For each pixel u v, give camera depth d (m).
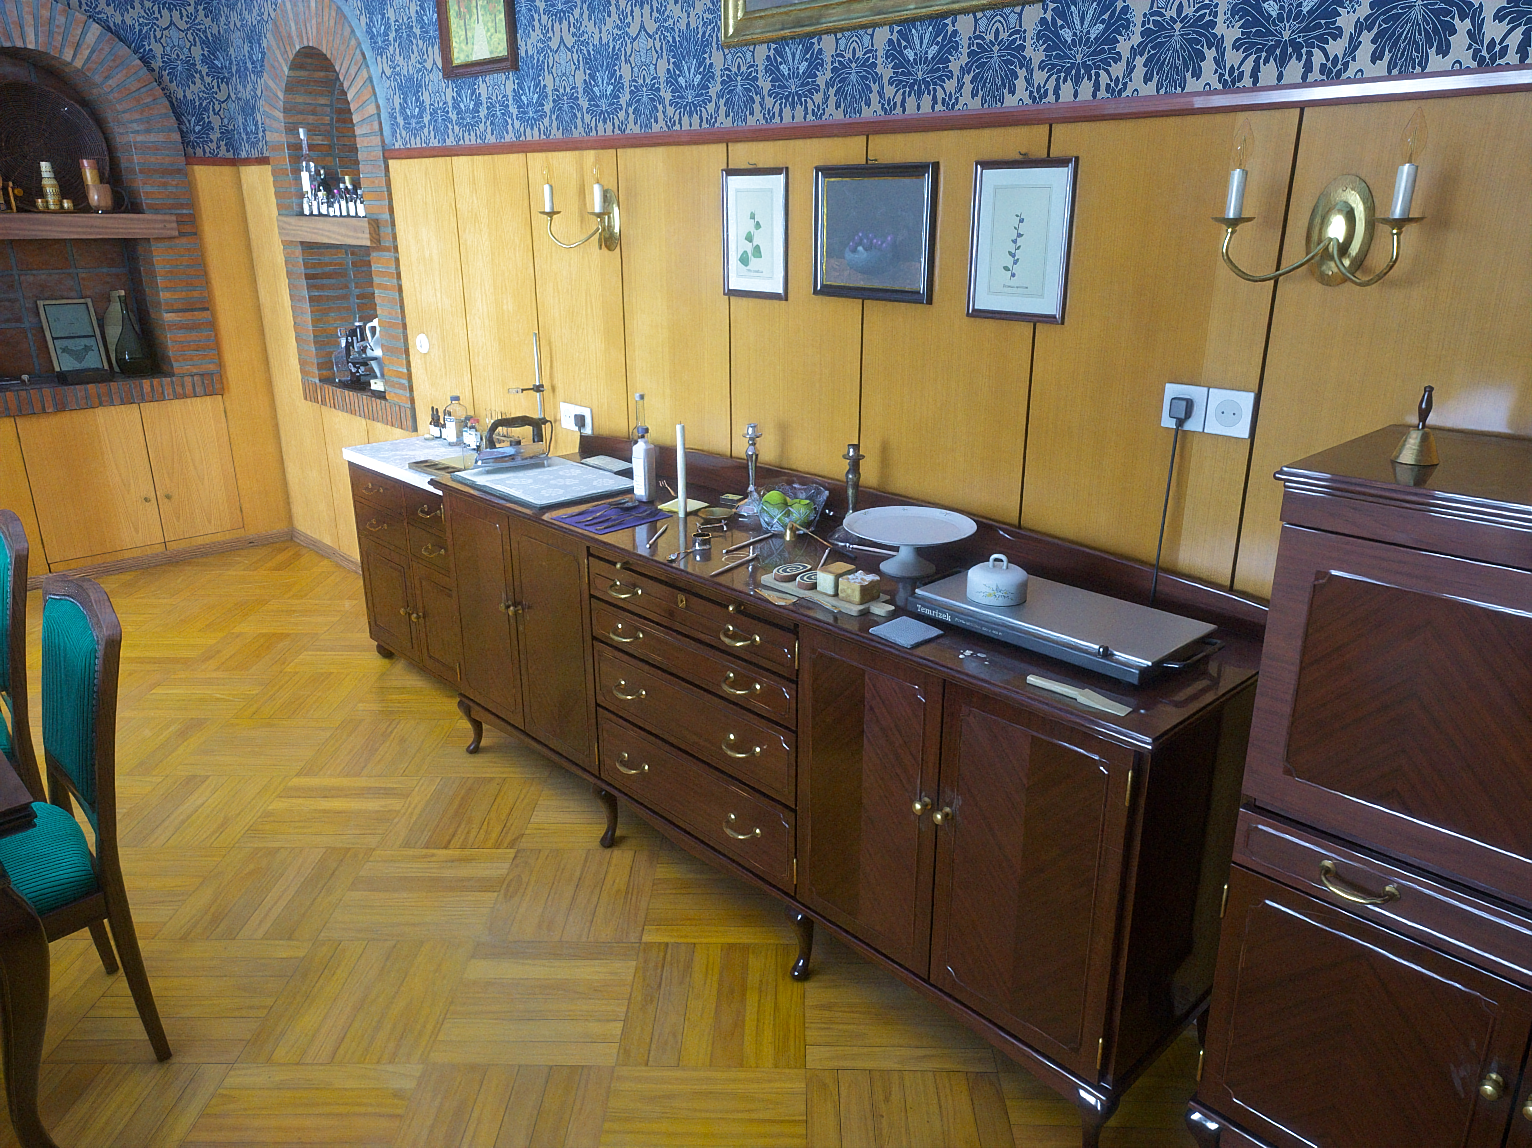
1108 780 1.754
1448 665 1.451
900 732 2.068
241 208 5.225
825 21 2.508
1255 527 2.044
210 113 5.066
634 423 3.375
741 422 3.016
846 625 2.104
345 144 4.869
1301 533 1.549
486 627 3.211
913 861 2.120
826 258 2.655
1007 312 2.319
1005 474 2.421
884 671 2.064
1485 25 1.654
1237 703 1.918
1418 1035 1.590
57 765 2.290
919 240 2.445
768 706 2.339
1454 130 1.693
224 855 2.965
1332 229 1.815
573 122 3.293
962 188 2.341
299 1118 2.122
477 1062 2.252
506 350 3.823
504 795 3.252
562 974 2.503
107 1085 2.207
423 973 2.509
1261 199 1.912
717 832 2.582
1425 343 1.781
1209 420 2.053
